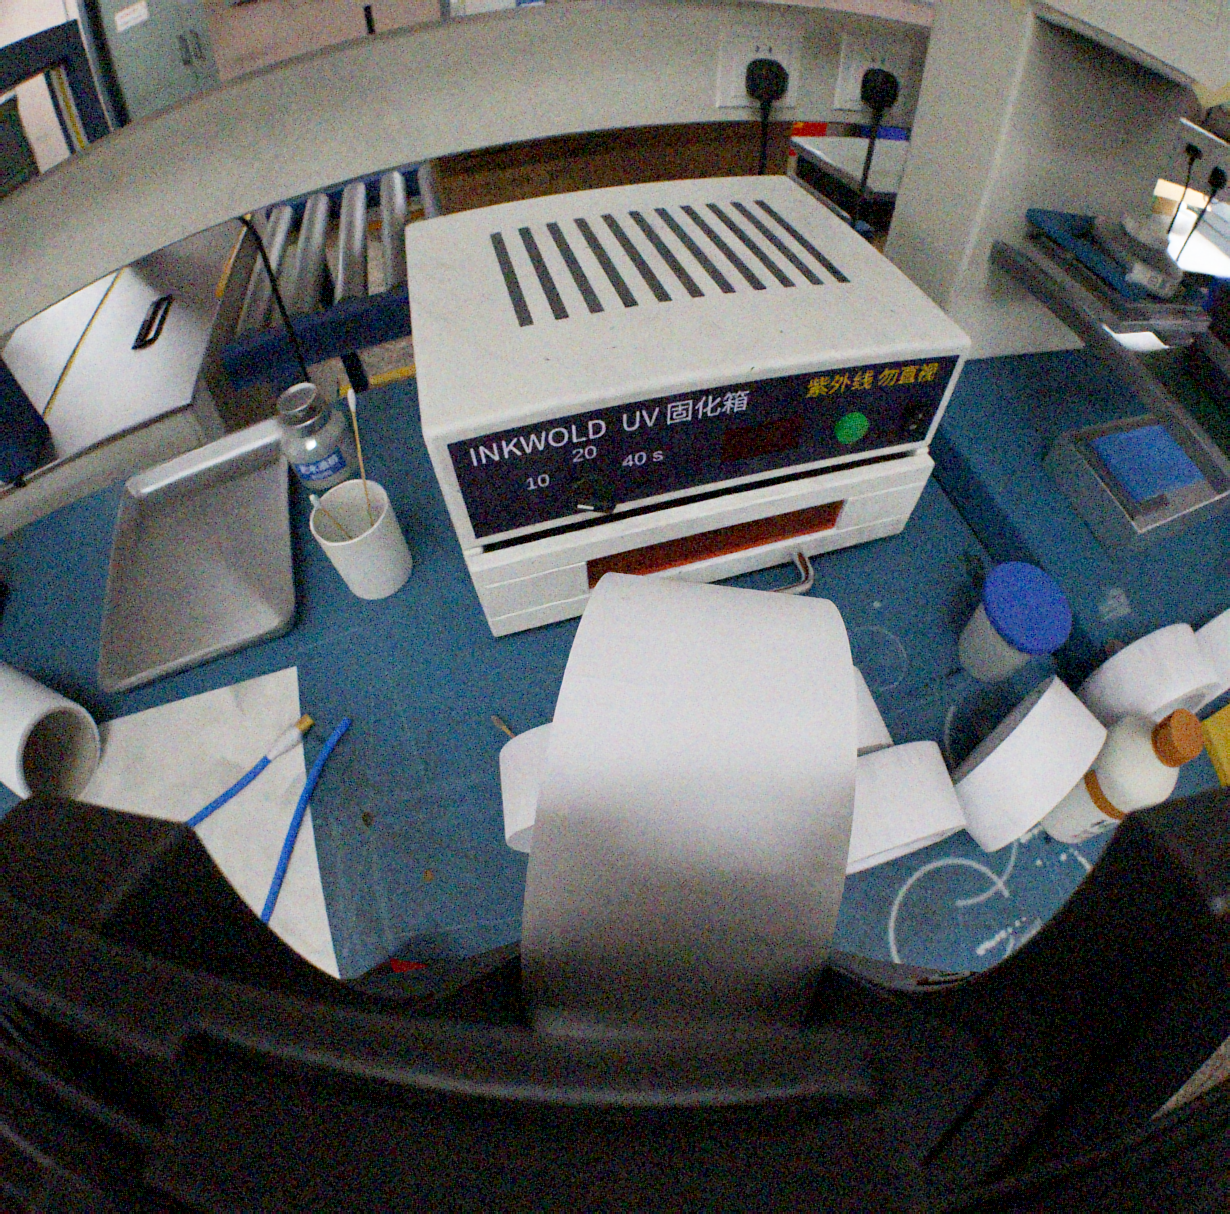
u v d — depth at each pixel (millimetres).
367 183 1017
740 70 445
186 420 672
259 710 426
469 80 402
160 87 3224
